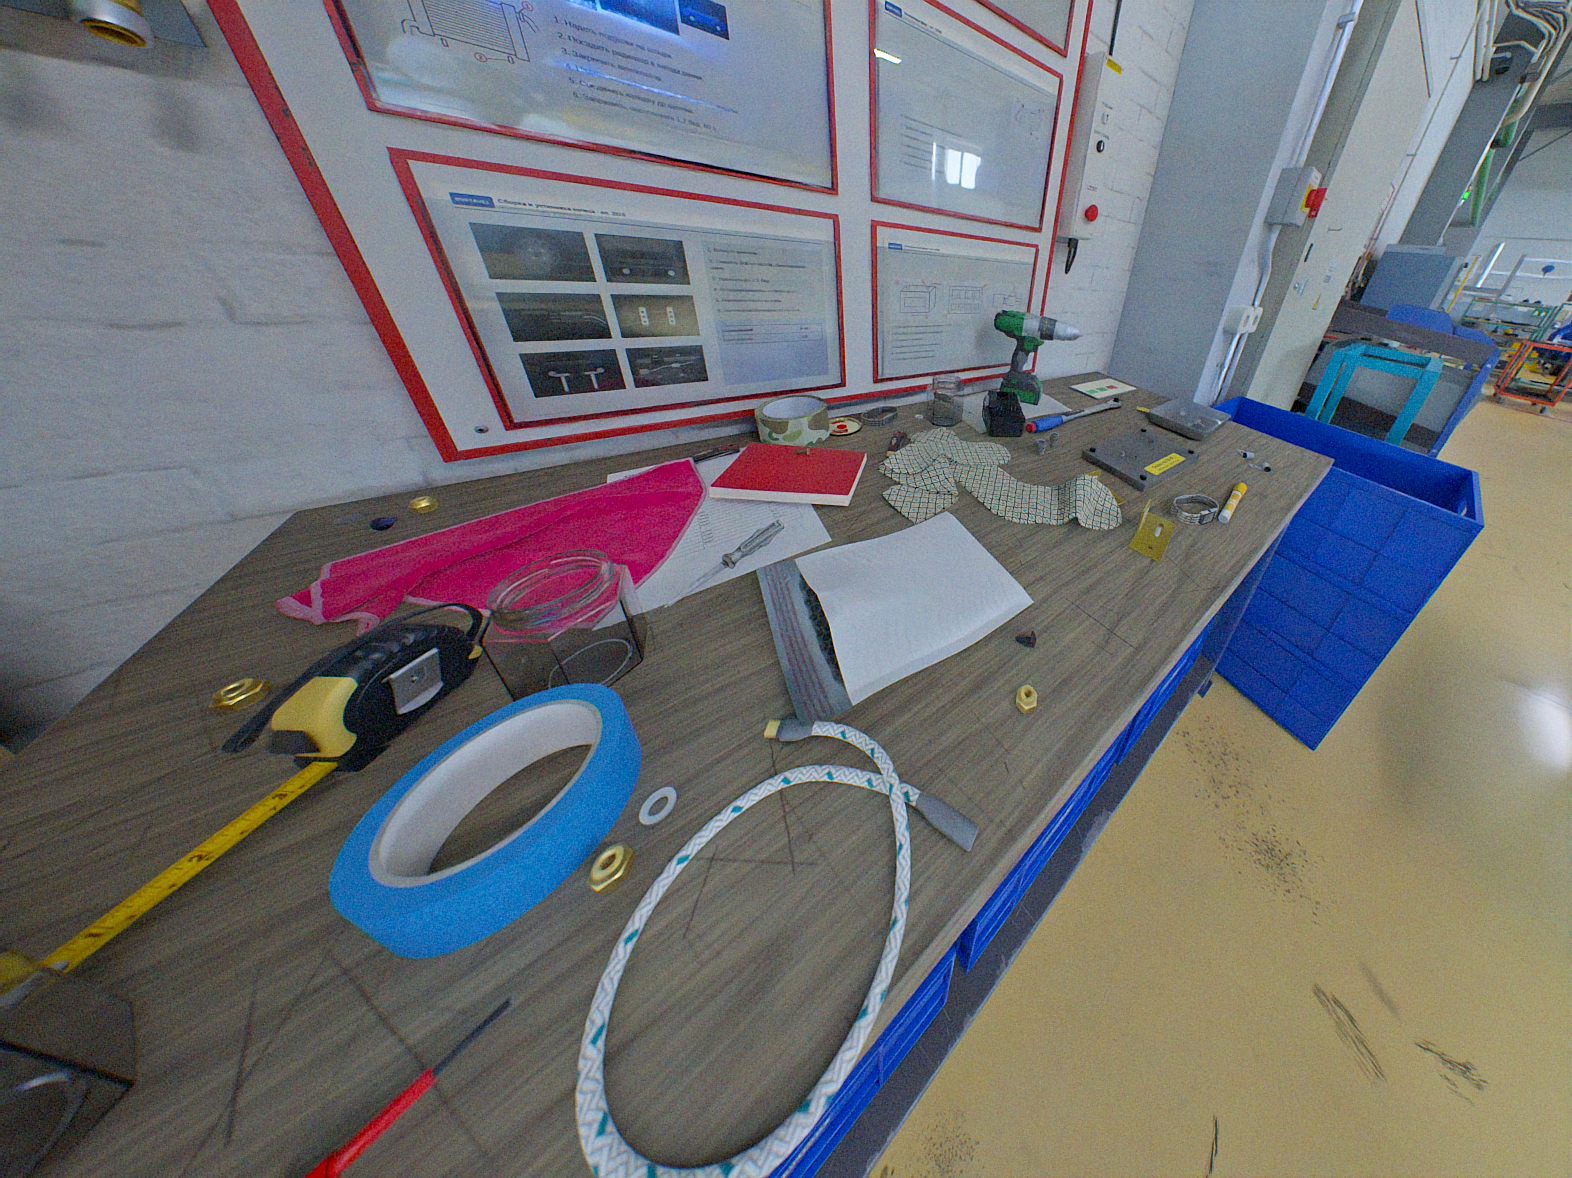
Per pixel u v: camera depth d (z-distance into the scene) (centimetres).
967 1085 59.1
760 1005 19.0
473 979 18.8
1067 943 72.5
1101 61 87.8
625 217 52.0
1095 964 70.7
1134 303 137.6
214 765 24.3
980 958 61.8
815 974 20.0
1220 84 107.1
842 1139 48.3
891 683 31.6
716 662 33.3
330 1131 15.5
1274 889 82.1
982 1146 55.2
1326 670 100.8
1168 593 46.4
